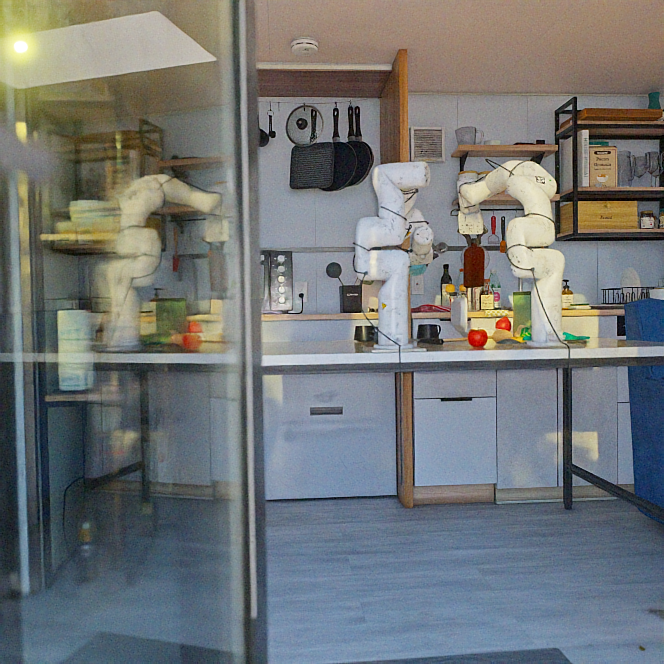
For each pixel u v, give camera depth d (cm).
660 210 351.4
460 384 302.6
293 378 315.6
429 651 174.8
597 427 308.2
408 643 179.2
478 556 241.7
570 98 362.1
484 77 334.3
